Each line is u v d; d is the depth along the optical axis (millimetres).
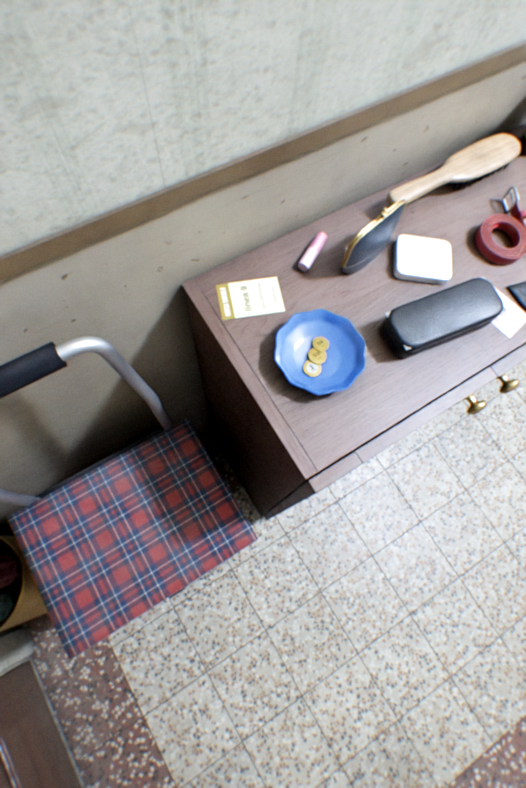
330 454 513
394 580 1324
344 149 518
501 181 669
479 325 554
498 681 1257
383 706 1217
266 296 575
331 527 1361
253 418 603
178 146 387
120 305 542
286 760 1161
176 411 1009
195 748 1155
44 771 1008
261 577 1301
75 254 430
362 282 593
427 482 1428
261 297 573
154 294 561
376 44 410
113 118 333
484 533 1389
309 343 553
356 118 476
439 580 1333
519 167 681
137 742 1150
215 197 469
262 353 549
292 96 408
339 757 1171
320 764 1163
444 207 645
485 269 614
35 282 433
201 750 1155
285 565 1316
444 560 1353
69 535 694
